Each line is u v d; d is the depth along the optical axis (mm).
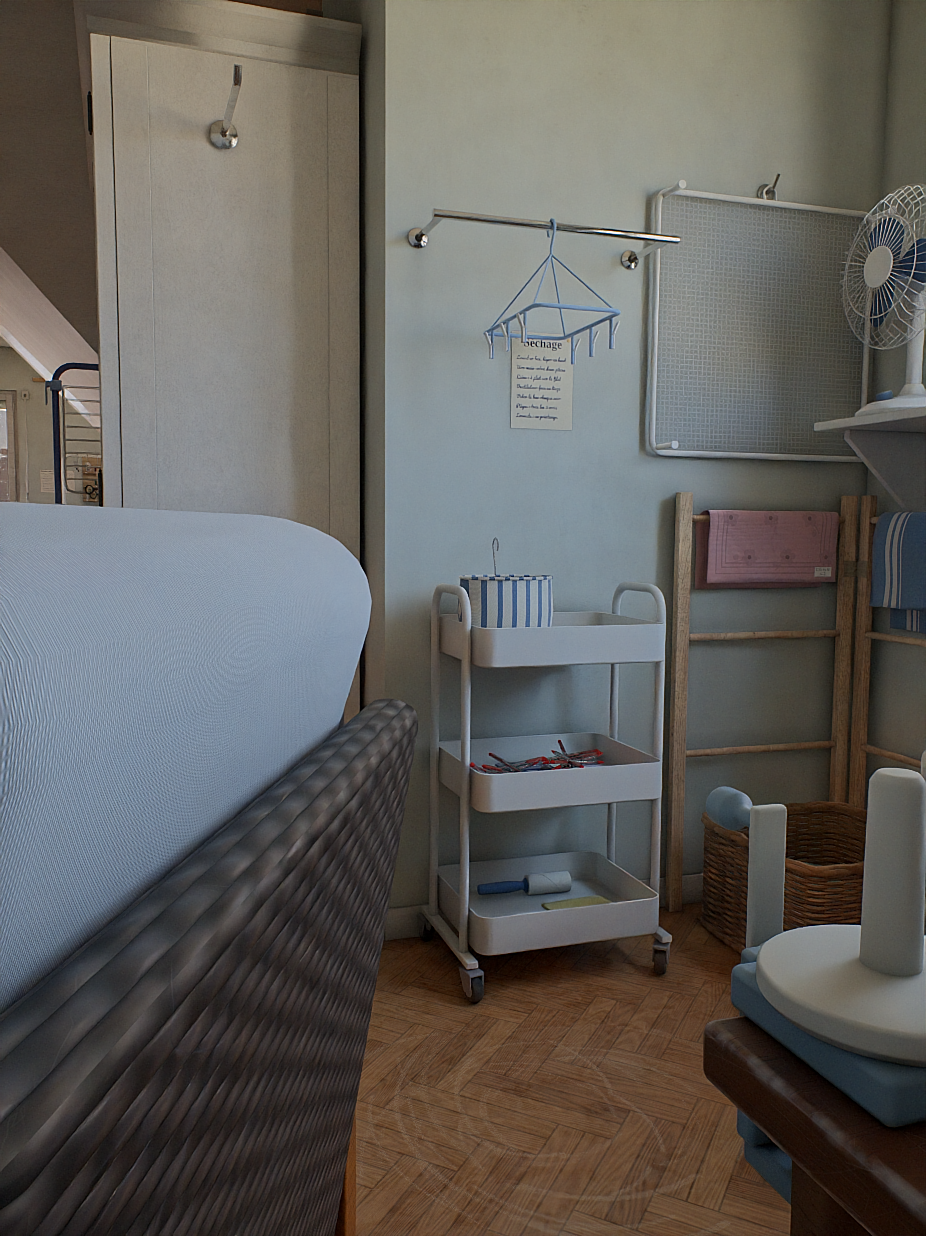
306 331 2264
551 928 1994
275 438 2262
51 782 258
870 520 2470
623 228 2291
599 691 2371
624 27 2251
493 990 2011
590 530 2329
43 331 4551
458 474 2216
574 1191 1408
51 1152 215
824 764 2591
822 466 2514
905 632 2445
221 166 2179
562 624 2294
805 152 2423
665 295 2338
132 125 2114
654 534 2382
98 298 2124
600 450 2320
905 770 364
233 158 2185
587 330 2284
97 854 306
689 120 2320
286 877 386
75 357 4388
